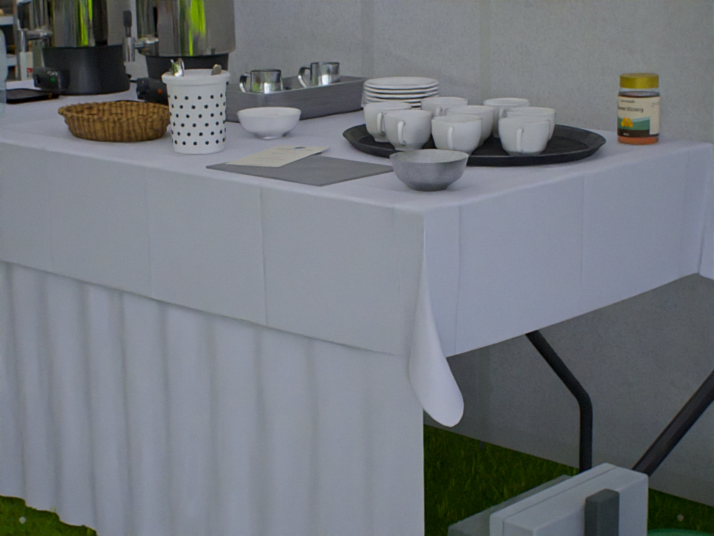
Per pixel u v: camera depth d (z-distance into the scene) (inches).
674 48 118.23
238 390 106.08
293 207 97.87
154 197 107.19
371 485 98.45
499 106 112.38
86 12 140.88
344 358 98.49
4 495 128.44
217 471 108.67
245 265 102.03
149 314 111.50
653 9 118.82
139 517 115.88
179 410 110.37
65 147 114.47
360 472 99.52
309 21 143.69
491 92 130.79
